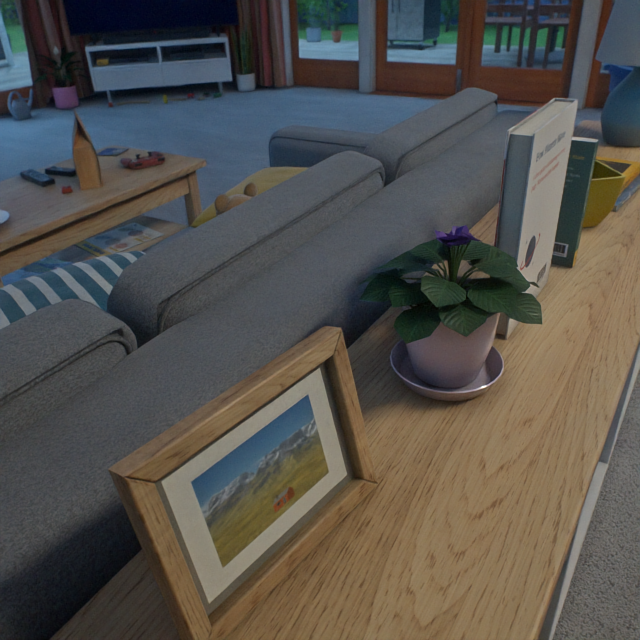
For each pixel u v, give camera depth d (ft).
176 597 1.268
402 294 1.929
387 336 2.442
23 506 1.539
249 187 4.302
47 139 14.558
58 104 17.466
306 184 3.049
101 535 1.582
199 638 1.322
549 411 2.016
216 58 17.822
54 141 14.366
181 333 2.211
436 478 1.784
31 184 7.115
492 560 1.541
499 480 1.767
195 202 7.874
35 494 1.572
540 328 2.446
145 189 6.986
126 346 2.146
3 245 5.702
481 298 1.862
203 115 16.038
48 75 17.320
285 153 6.383
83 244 7.789
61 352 1.897
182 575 1.273
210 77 18.042
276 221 2.722
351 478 1.714
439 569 1.525
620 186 3.106
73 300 2.113
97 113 16.807
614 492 4.611
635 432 5.156
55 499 1.557
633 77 4.339
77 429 1.782
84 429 1.781
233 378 2.004
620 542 4.231
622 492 4.608
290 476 1.531
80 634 1.417
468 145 4.110
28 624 1.441
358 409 1.650
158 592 1.502
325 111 15.840
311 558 1.567
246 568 1.451
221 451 1.362
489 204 3.728
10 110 16.197
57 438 1.753
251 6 17.839
